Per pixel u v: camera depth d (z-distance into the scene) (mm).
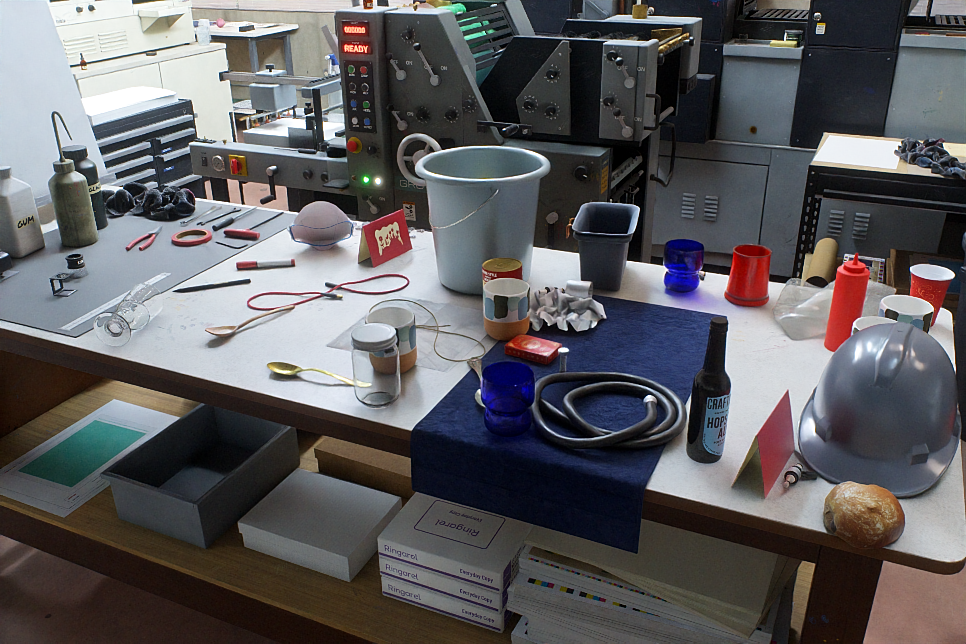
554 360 1589
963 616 2265
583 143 3361
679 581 1503
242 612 1923
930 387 1209
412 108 2943
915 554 1105
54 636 2246
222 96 6011
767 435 1216
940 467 1225
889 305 1606
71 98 2437
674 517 1325
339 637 1808
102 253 2132
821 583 1261
